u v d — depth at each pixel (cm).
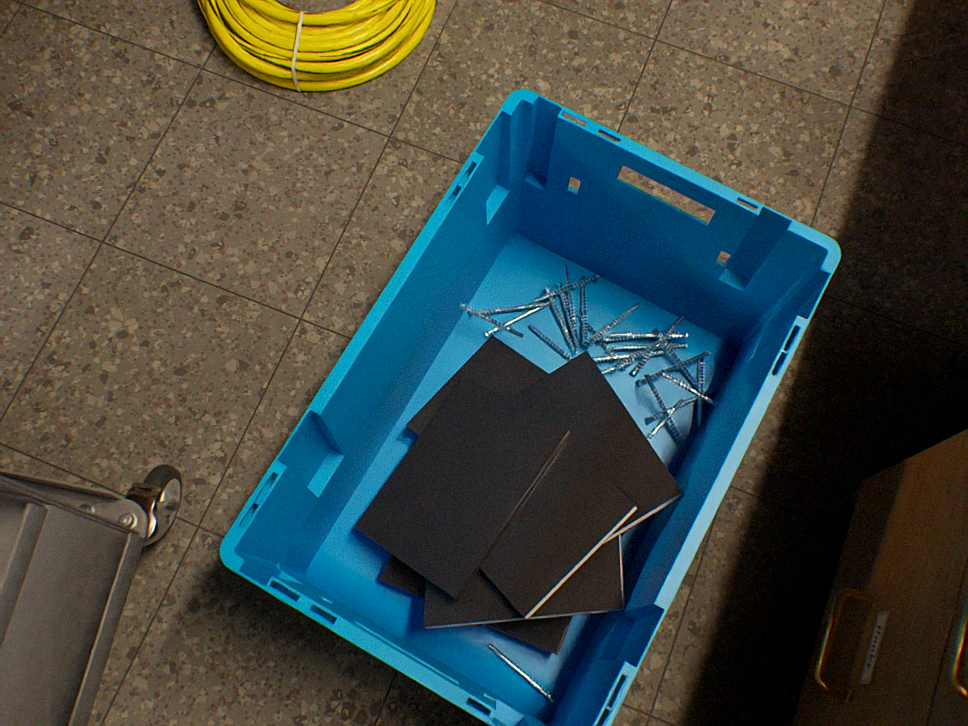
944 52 141.7
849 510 121.1
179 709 113.3
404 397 120.2
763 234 103.6
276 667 114.8
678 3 143.8
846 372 126.6
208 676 114.4
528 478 108.7
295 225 132.3
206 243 131.3
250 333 127.5
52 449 122.5
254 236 131.7
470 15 142.8
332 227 132.2
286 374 125.8
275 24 136.7
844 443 123.7
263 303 128.8
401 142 136.3
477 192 104.6
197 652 115.2
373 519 114.0
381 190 134.0
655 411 124.1
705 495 90.9
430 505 111.9
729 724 113.4
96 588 98.3
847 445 123.7
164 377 125.5
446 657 114.7
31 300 128.6
